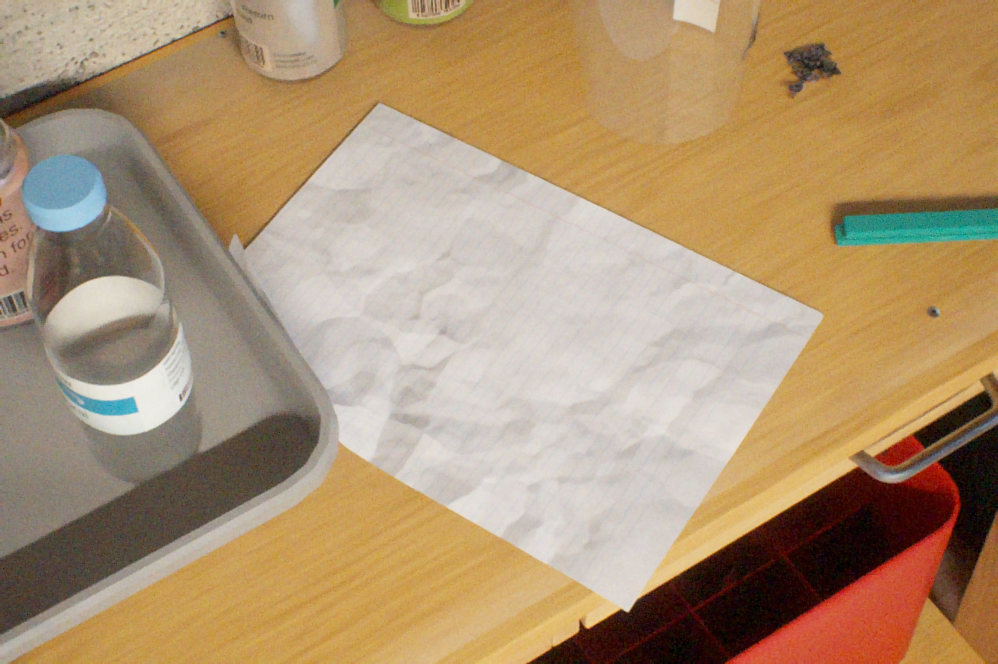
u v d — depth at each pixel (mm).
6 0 1021
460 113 1072
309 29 1045
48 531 909
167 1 1092
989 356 961
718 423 937
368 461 928
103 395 844
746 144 1052
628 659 1521
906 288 988
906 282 991
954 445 996
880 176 1036
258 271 1001
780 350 964
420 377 959
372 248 1010
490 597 885
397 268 1002
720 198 1029
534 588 887
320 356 968
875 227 997
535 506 911
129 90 1090
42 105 1084
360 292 993
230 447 936
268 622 880
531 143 1057
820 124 1060
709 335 971
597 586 885
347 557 900
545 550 897
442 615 880
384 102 1079
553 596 884
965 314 977
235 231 1024
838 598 1389
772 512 1019
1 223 908
